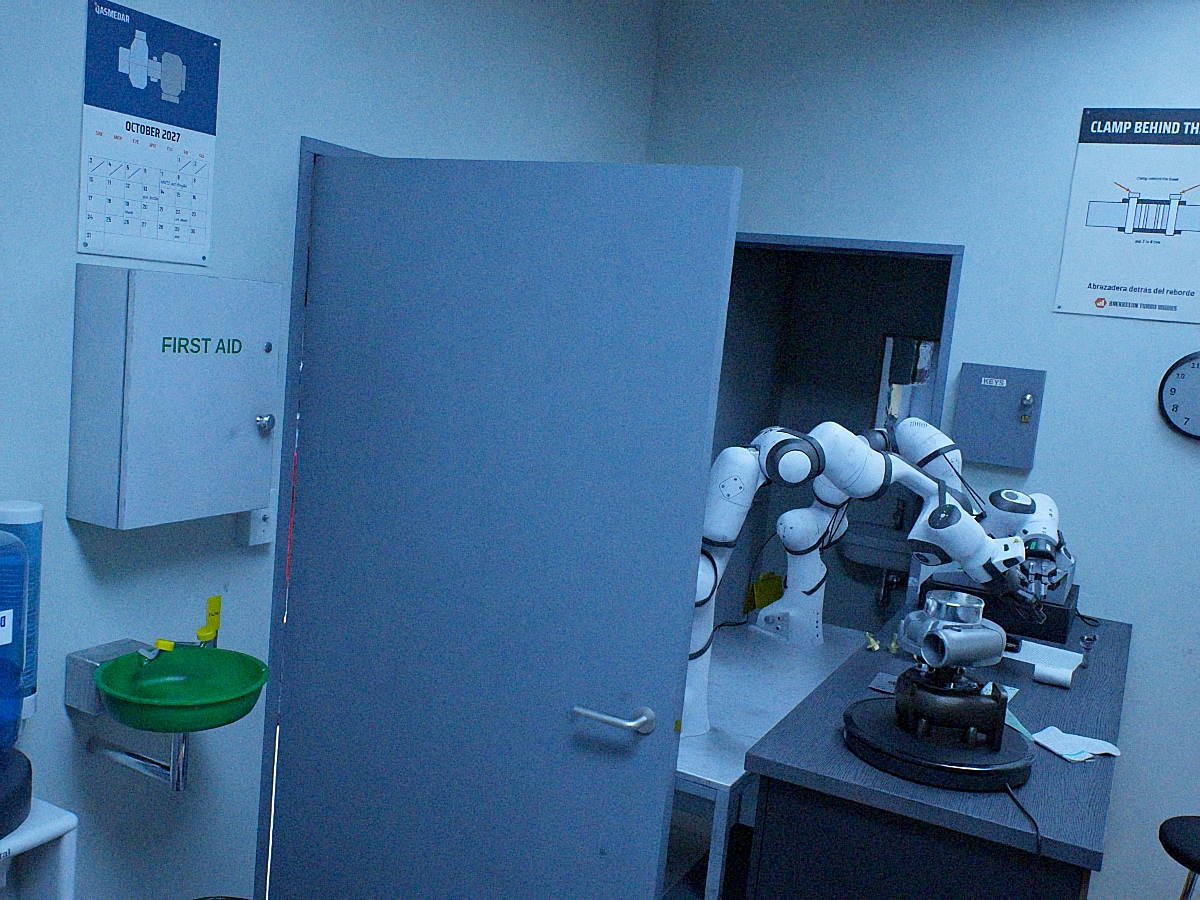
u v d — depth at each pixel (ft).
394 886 8.043
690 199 6.590
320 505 8.173
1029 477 11.154
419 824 7.894
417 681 7.825
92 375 6.411
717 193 6.504
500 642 7.455
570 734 7.227
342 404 8.011
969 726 6.509
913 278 17.617
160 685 6.906
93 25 6.281
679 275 6.654
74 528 6.664
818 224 11.967
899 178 11.547
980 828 5.983
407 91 8.851
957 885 6.140
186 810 7.818
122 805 7.297
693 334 6.632
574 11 10.959
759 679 9.205
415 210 7.587
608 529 6.997
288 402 8.094
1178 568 10.595
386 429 7.826
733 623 10.835
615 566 6.988
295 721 8.429
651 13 12.445
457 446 7.533
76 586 6.736
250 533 7.804
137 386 6.324
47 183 6.187
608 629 7.040
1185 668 10.623
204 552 7.622
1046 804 6.244
